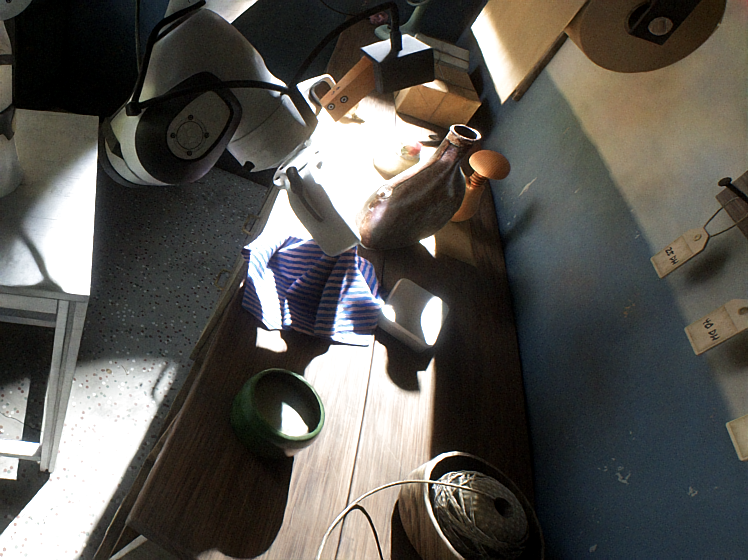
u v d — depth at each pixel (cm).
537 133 68.8
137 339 151.1
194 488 40.2
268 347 51.1
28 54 203.6
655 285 36.5
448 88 88.8
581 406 39.2
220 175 217.9
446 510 34.0
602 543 30.7
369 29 136.8
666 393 31.2
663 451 29.4
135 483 109.7
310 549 36.5
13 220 66.7
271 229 65.4
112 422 130.8
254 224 154.1
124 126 45.4
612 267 42.7
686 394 29.5
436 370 49.4
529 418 45.3
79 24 215.8
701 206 34.4
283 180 48.1
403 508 37.0
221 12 46.2
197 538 37.2
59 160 77.7
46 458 109.3
